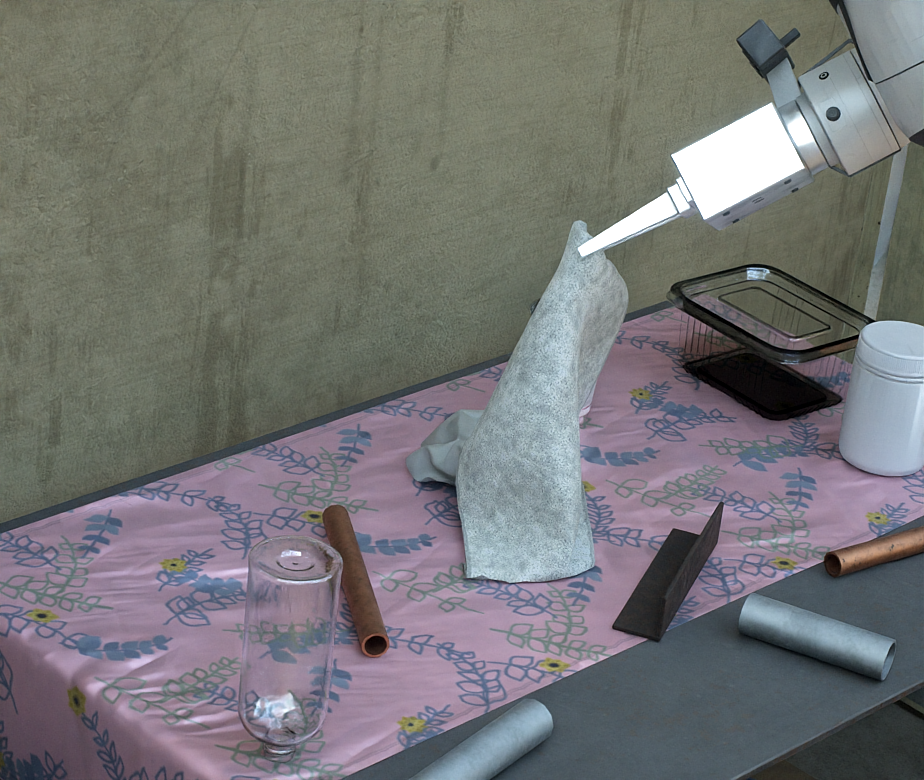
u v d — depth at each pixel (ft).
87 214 7.376
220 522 7.391
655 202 7.160
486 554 7.336
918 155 10.029
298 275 8.062
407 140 8.167
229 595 7.057
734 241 9.579
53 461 7.652
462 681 6.804
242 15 7.491
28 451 7.569
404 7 7.931
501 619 7.090
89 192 7.350
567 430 7.272
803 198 9.778
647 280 9.305
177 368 7.856
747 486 7.894
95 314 7.543
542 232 8.797
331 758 6.444
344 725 6.575
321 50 7.760
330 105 7.874
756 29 6.964
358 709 6.643
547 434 7.266
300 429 7.930
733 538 7.607
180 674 6.700
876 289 14.462
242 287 7.914
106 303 7.556
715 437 8.154
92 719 6.611
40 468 7.627
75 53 7.124
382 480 7.699
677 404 8.327
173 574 7.122
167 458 7.975
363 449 7.854
